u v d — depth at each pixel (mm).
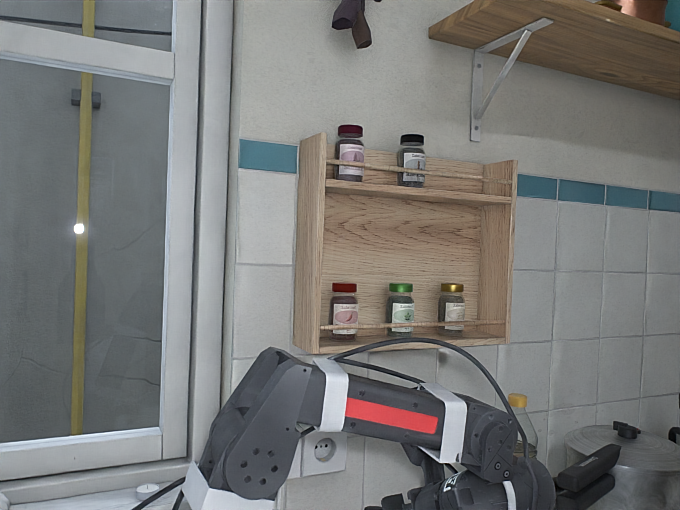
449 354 1054
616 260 1254
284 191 894
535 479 570
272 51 882
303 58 906
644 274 1300
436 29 986
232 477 445
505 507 573
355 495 973
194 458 909
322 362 530
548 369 1171
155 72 885
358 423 505
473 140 1061
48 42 817
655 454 983
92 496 828
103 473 858
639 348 1301
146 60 878
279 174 890
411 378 596
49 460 836
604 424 1256
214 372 919
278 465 460
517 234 1120
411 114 1002
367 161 954
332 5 926
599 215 1225
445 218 1032
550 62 1110
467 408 553
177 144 904
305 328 857
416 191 904
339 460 911
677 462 971
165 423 911
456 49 1042
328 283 929
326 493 947
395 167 888
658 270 1322
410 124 1002
